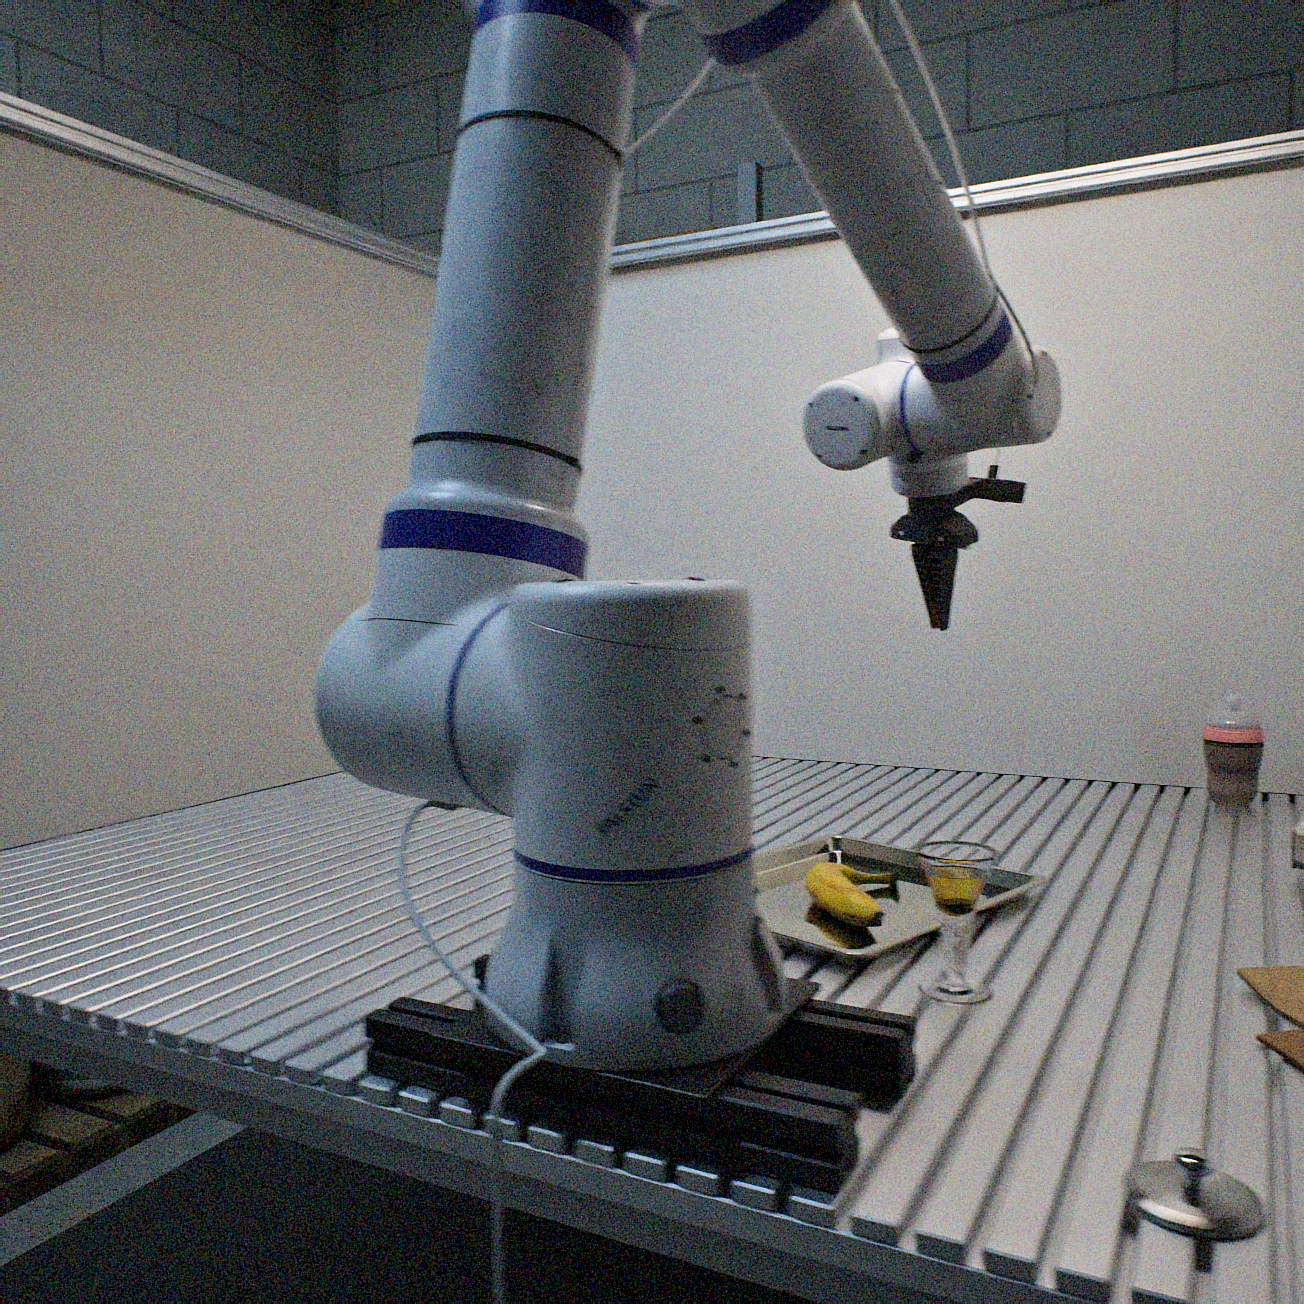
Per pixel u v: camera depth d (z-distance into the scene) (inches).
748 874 28.19
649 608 25.86
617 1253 55.59
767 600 78.18
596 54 33.29
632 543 82.89
